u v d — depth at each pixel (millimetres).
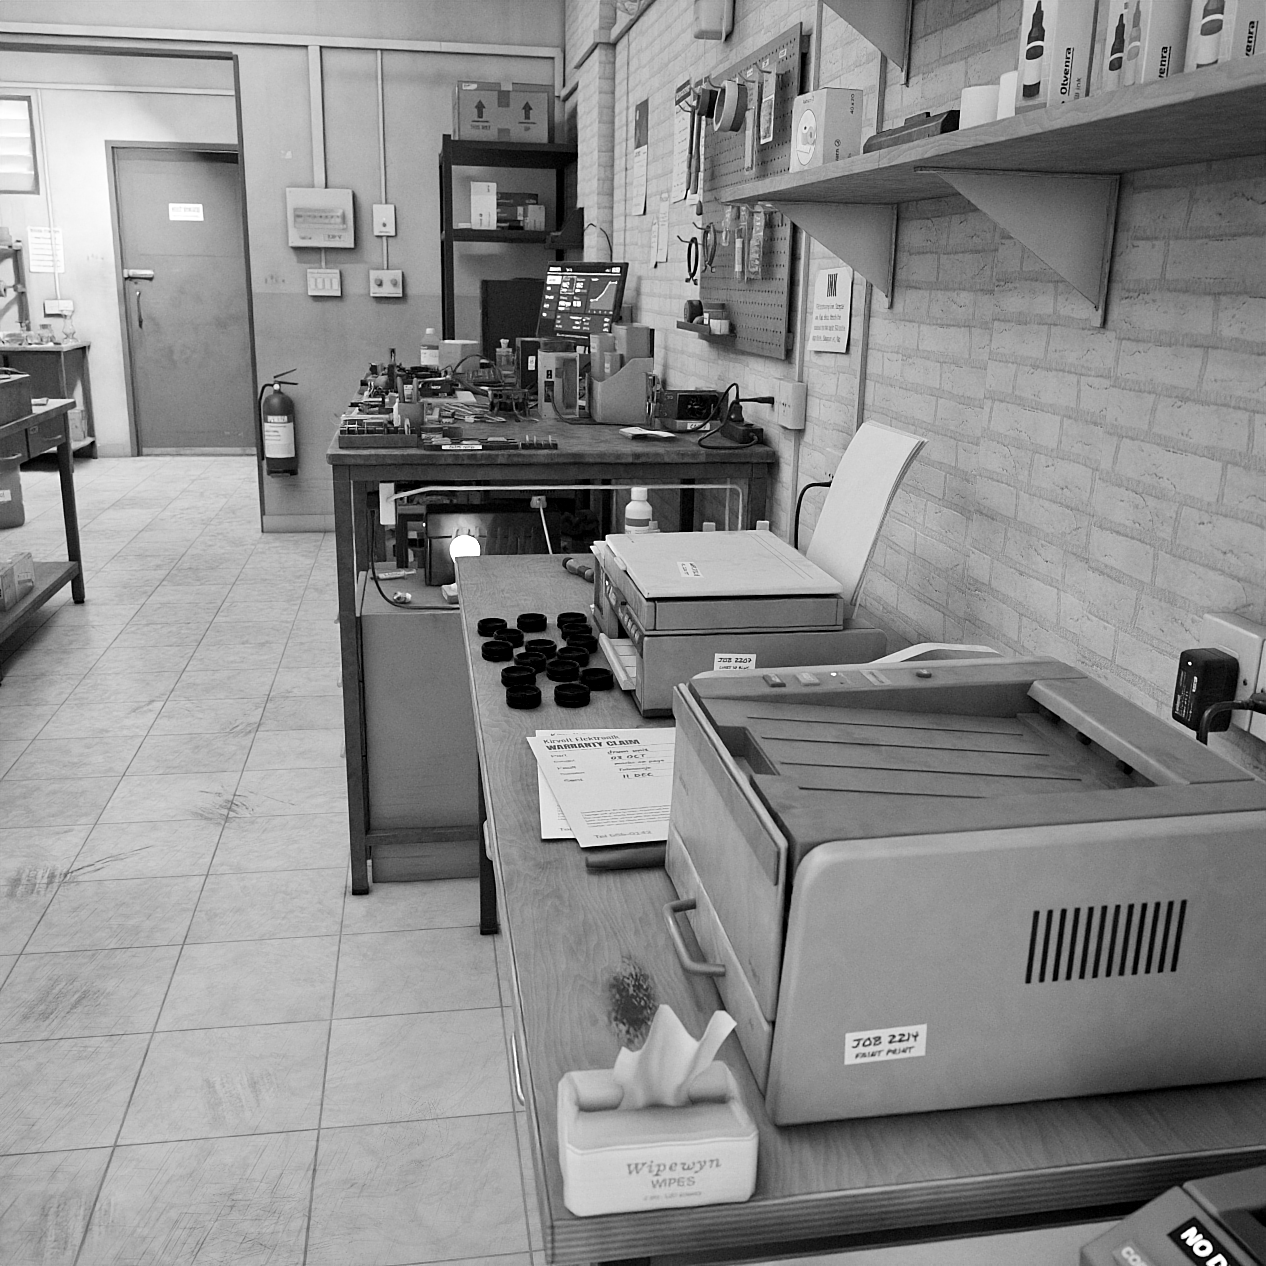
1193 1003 807
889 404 1949
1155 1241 612
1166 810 797
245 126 5762
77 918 2539
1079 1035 798
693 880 990
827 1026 764
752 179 2617
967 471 1677
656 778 1325
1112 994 794
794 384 2354
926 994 770
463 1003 2276
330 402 6163
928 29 1761
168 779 3238
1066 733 1012
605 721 1501
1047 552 1468
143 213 8326
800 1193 733
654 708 1501
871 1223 742
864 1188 739
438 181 5967
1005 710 1056
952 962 767
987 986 776
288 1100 1998
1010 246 1537
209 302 8549
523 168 6015
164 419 8706
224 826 2974
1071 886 766
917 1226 799
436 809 2692
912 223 1839
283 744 3494
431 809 2690
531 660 1692
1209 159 1108
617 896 1079
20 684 3941
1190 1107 815
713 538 1748
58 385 8435
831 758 904
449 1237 1721
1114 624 1329
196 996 2278
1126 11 1056
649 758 1379
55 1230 1715
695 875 986
